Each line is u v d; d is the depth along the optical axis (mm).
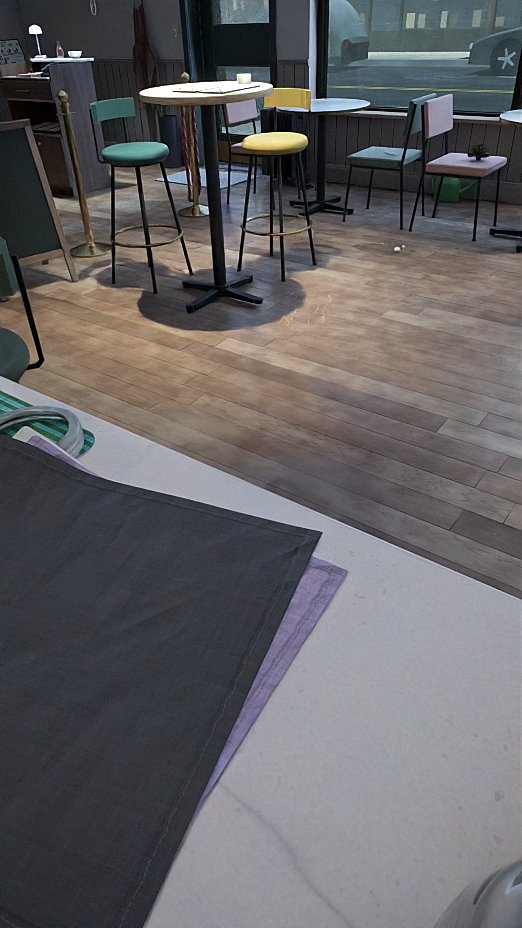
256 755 309
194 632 367
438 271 3860
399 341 3097
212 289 3609
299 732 318
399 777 298
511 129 4808
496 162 4177
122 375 2925
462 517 2037
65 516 457
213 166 3228
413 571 404
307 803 290
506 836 275
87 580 405
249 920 254
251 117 5196
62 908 257
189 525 444
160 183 6122
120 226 4954
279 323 3329
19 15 7192
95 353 3126
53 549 429
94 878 265
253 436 2468
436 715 322
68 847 275
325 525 443
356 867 267
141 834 278
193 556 418
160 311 3527
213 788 297
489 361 2890
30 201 3714
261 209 5194
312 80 5596
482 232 4456
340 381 2796
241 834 280
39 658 357
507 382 2728
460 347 3017
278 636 364
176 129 6499
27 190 3692
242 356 3034
